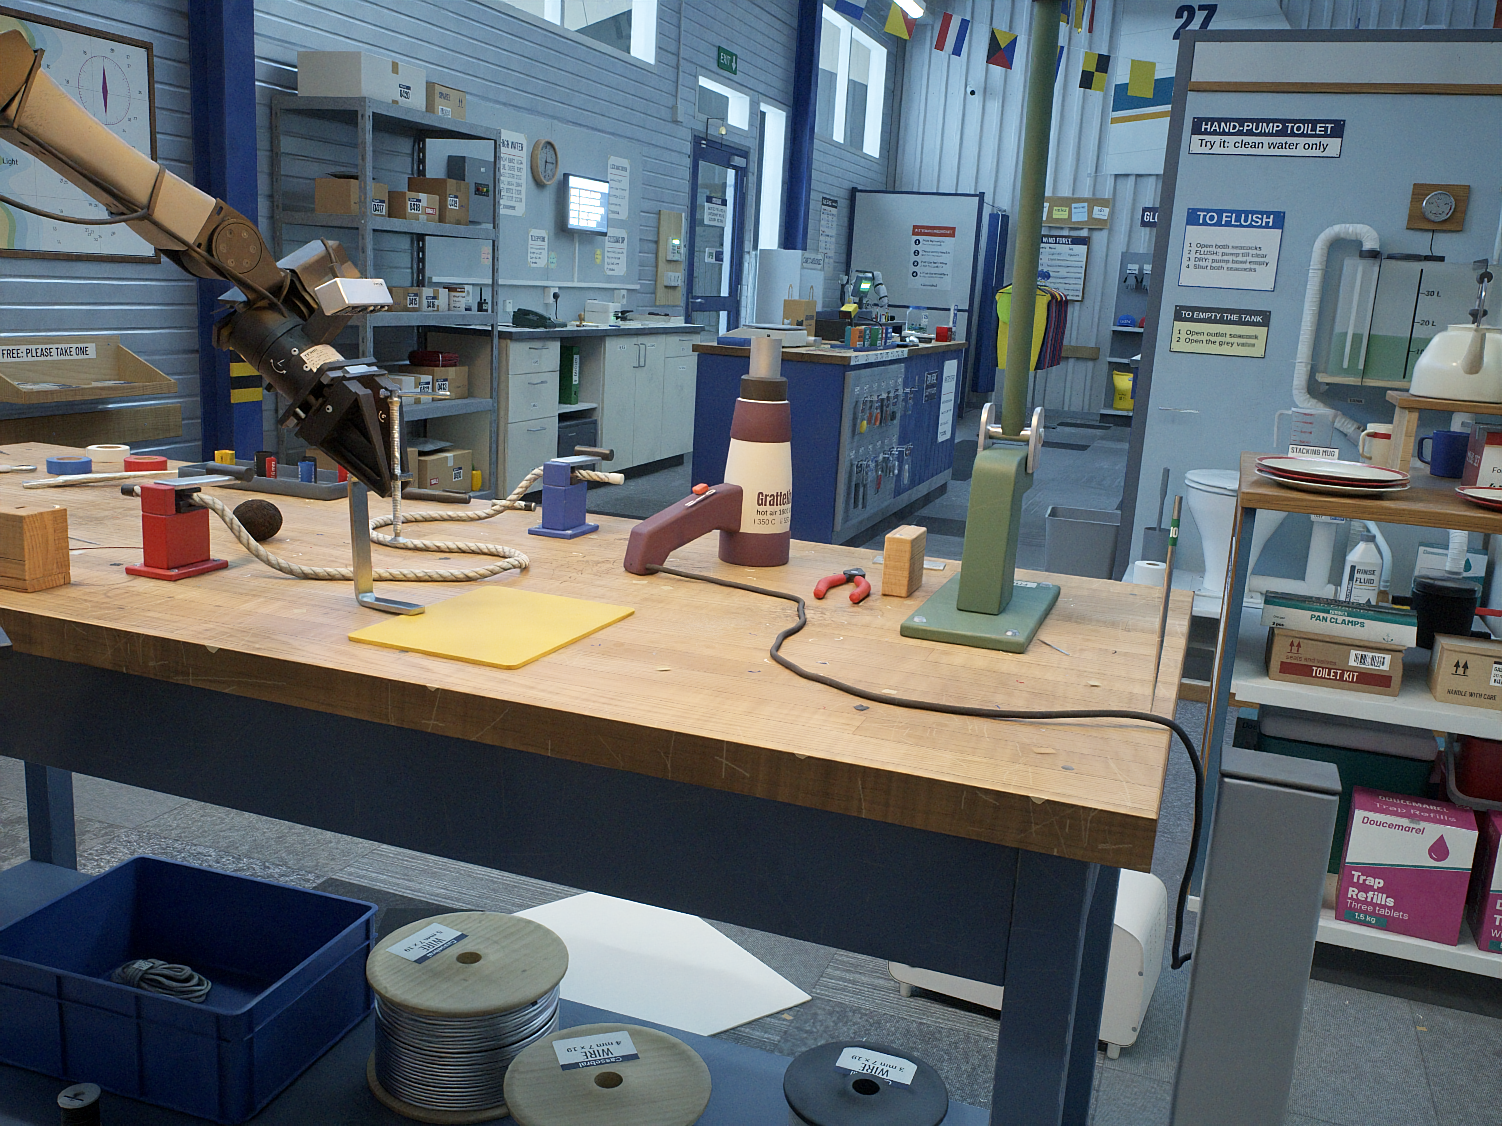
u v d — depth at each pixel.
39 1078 1.608
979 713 1.037
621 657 1.139
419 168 6.139
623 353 7.388
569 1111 1.404
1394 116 4.154
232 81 4.774
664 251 8.829
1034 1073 0.963
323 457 5.485
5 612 1.177
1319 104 4.219
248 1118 1.544
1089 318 13.510
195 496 1.328
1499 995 2.336
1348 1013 2.331
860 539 6.211
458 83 6.375
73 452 2.046
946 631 1.246
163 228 1.081
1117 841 0.868
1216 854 1.188
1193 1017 1.223
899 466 6.685
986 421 1.356
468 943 1.697
